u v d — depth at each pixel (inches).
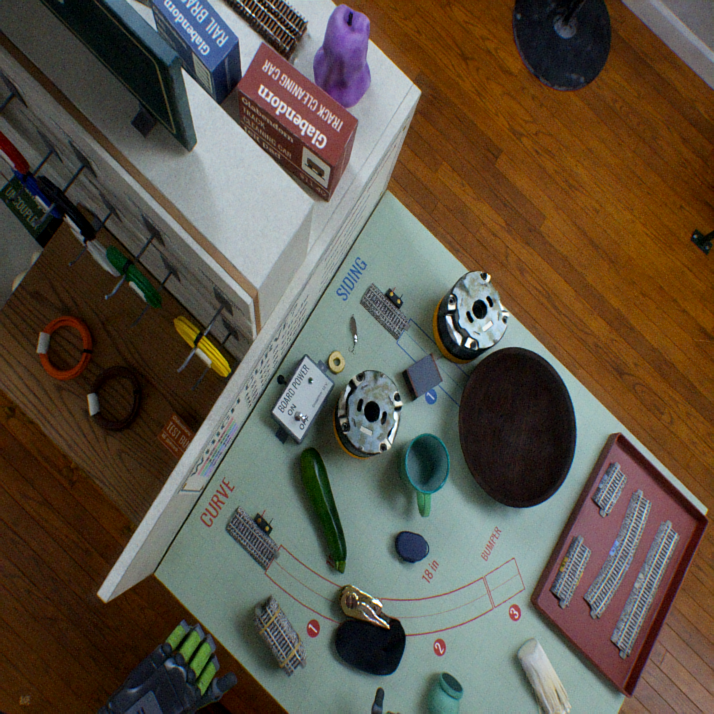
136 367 49.74
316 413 48.43
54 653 76.22
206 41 35.91
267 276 30.86
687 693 84.52
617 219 93.05
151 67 25.93
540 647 48.34
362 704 47.66
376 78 40.72
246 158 31.51
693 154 96.01
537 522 51.18
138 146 30.95
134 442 48.93
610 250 92.23
